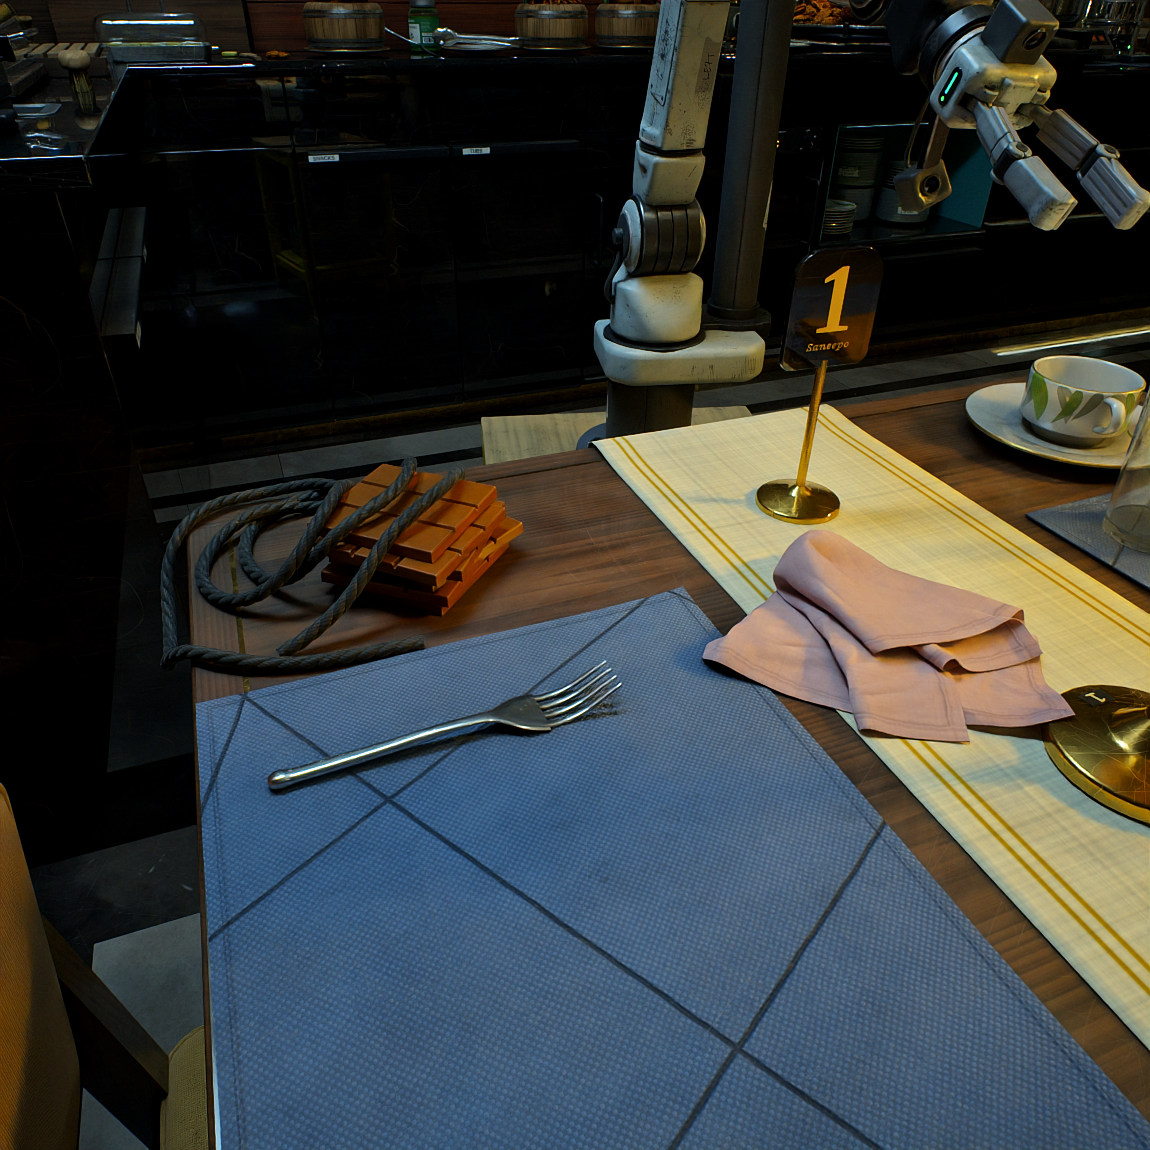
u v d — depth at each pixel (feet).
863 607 1.662
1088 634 1.739
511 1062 1.031
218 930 1.171
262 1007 1.083
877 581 1.817
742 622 1.673
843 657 1.584
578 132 7.373
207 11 6.565
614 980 1.118
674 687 1.588
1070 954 1.157
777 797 1.373
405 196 7.139
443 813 1.341
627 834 1.312
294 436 8.045
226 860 1.264
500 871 1.254
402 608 1.795
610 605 1.811
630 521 2.098
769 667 1.610
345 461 7.721
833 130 8.217
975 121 1.484
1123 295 10.816
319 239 7.073
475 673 1.615
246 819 1.327
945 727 1.500
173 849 4.240
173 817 4.290
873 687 1.543
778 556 1.968
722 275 3.138
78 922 3.906
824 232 8.971
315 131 6.656
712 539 2.023
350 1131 0.967
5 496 3.202
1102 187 1.409
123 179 5.066
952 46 1.511
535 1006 1.088
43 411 3.097
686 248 2.870
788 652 1.635
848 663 1.571
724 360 3.026
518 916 1.194
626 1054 1.041
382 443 8.033
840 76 7.959
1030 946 1.172
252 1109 0.984
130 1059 1.764
